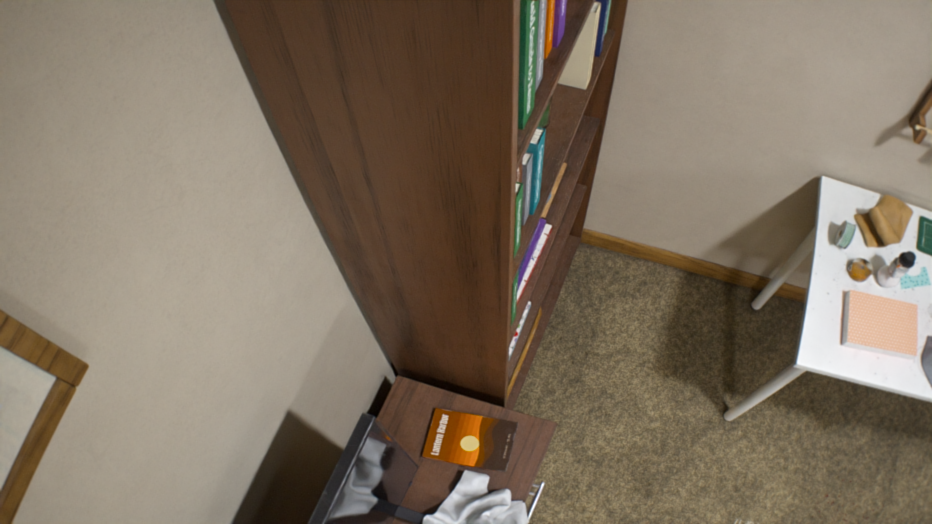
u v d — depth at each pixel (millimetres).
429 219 855
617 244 2313
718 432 1995
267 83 688
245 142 740
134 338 645
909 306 1358
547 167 1211
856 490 1837
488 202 767
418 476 1458
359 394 1497
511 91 577
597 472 1955
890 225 1456
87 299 556
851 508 1806
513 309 1349
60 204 488
